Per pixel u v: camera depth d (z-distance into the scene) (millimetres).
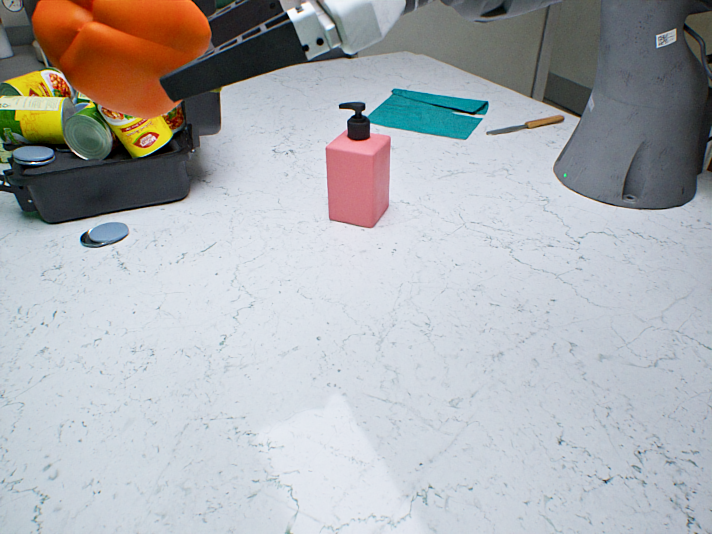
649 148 827
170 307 670
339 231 815
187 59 285
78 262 753
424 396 549
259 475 477
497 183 942
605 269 728
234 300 680
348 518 443
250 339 621
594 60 3443
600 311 656
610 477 471
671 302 669
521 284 702
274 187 937
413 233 808
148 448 500
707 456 488
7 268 743
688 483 466
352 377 571
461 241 789
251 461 488
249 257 759
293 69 1550
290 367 584
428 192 916
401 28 2118
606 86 838
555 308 662
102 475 477
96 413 535
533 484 467
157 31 260
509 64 2391
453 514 445
